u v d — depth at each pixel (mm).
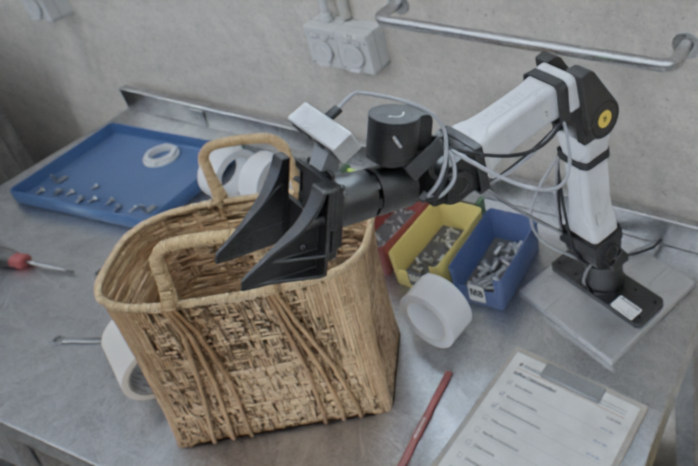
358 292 1058
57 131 2299
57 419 1241
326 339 1073
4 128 2015
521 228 1421
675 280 1322
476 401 1174
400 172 887
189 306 997
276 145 1120
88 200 1685
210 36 1754
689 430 1561
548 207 1499
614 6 1238
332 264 1233
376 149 858
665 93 1282
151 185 1707
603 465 1075
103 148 1845
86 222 1629
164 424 1208
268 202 831
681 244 1392
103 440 1199
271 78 1738
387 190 868
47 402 1269
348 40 1475
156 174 1739
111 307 1007
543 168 1505
